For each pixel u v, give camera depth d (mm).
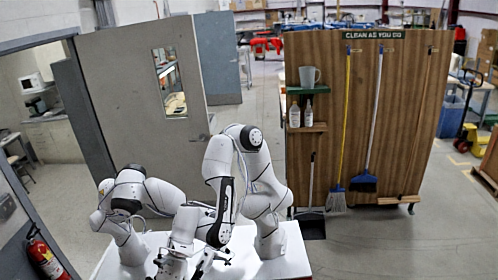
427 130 2113
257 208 1139
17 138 3867
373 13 13495
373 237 2359
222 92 5879
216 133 4748
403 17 10782
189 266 1307
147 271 1292
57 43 3471
